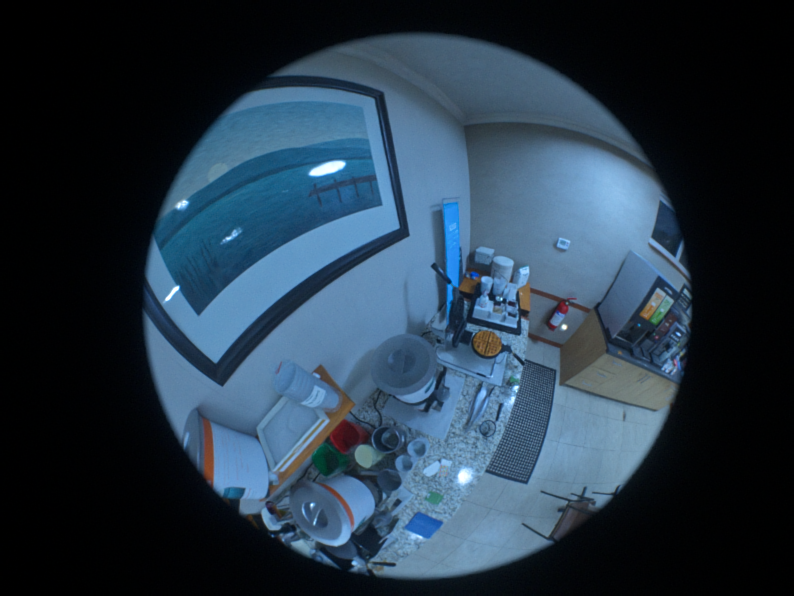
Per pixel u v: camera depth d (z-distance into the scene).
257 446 0.132
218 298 0.132
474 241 1.483
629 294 0.374
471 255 1.621
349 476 0.301
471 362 0.847
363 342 0.616
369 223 0.443
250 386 0.215
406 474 0.393
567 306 1.078
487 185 0.995
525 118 0.326
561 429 0.756
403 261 0.684
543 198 0.764
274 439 0.192
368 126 0.241
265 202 0.166
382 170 0.383
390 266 0.621
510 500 0.392
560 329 1.360
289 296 0.290
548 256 1.054
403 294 0.768
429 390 0.538
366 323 0.601
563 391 1.064
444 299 1.325
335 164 0.254
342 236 0.381
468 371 0.801
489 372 0.771
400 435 0.501
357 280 0.499
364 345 0.626
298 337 0.355
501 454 0.825
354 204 0.368
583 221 0.619
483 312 1.011
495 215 1.156
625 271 0.417
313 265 0.337
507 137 0.559
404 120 0.317
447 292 1.085
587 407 0.754
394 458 0.483
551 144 0.382
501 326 0.973
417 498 0.304
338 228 0.360
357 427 0.543
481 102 0.321
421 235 0.735
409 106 0.277
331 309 0.440
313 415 0.277
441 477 0.385
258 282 0.218
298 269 0.303
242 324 0.195
